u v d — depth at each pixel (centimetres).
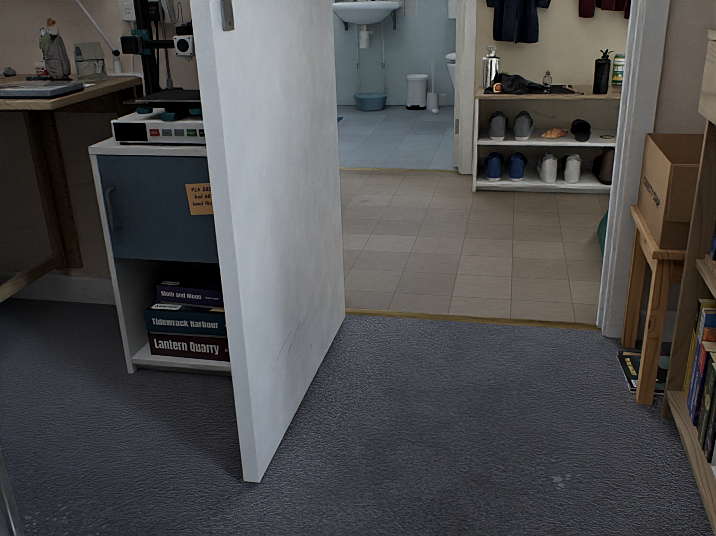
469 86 357.8
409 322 214.8
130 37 170.4
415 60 573.1
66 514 140.5
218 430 165.6
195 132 162.1
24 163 222.2
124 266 184.1
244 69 126.5
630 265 189.6
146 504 142.6
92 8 198.5
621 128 184.6
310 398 177.1
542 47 345.0
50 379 189.8
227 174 121.5
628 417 165.3
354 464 152.4
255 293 138.1
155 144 168.3
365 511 138.8
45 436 165.5
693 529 131.6
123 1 192.4
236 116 124.0
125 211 172.8
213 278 188.9
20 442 163.6
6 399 181.1
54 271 235.5
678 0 167.6
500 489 143.5
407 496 142.4
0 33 207.3
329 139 187.8
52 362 198.5
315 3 168.4
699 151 175.8
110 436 164.7
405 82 581.4
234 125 123.3
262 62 135.3
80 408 176.2
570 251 265.7
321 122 179.1
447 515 137.0
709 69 132.7
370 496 142.8
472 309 221.8
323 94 179.6
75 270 233.6
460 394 176.7
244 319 132.9
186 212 169.3
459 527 133.9
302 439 161.3
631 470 147.7
